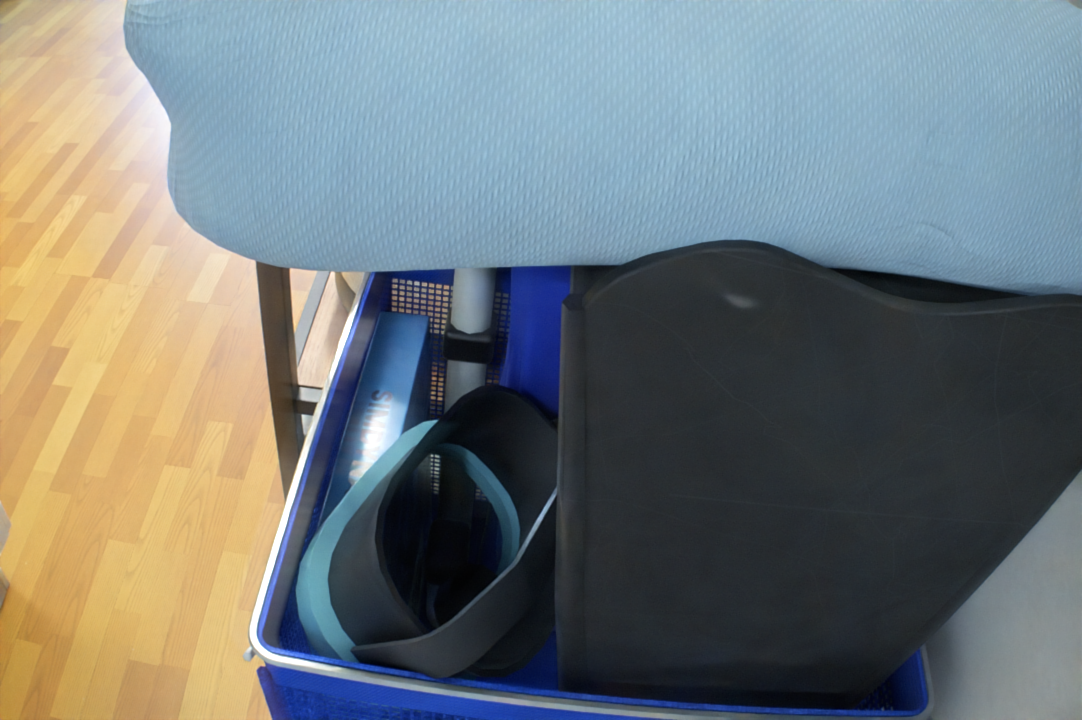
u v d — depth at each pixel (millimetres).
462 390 528
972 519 268
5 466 1857
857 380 229
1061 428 241
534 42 185
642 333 220
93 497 1850
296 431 790
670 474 253
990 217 201
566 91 186
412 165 187
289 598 359
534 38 186
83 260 2430
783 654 321
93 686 1523
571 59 186
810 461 250
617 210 196
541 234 199
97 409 2037
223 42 177
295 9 179
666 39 189
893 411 236
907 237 204
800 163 193
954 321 215
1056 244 208
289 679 323
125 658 1585
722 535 272
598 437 244
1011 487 258
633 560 281
